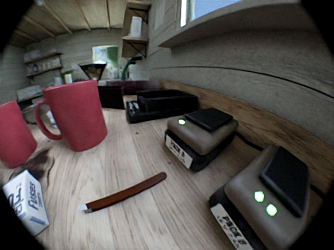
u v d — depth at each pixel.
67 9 0.440
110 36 1.533
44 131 0.080
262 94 0.127
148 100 0.183
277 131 0.099
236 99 0.166
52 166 0.067
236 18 0.087
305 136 0.055
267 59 0.099
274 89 0.104
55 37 0.846
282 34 0.056
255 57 0.118
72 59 1.338
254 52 0.116
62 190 0.051
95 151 0.112
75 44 1.214
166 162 0.111
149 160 0.112
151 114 0.200
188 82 0.320
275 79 0.098
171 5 0.269
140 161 0.109
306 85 0.052
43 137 0.105
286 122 0.084
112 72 1.856
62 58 1.187
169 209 0.062
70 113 0.081
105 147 0.122
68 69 1.382
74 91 0.078
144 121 0.202
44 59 0.916
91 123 0.108
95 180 0.075
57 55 1.082
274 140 0.104
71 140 0.092
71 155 0.094
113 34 1.539
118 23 1.314
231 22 0.104
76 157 0.094
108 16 0.974
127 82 0.394
